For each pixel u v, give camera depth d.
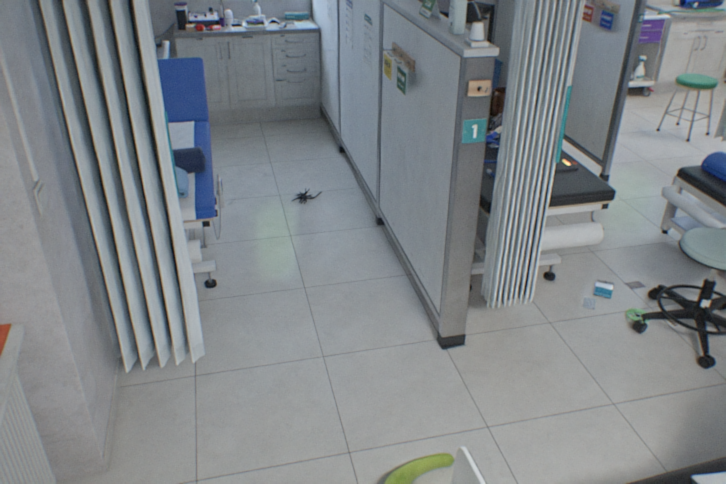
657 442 2.639
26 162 1.904
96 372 2.495
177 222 2.314
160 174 2.316
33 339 2.116
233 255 3.869
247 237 4.059
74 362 2.198
